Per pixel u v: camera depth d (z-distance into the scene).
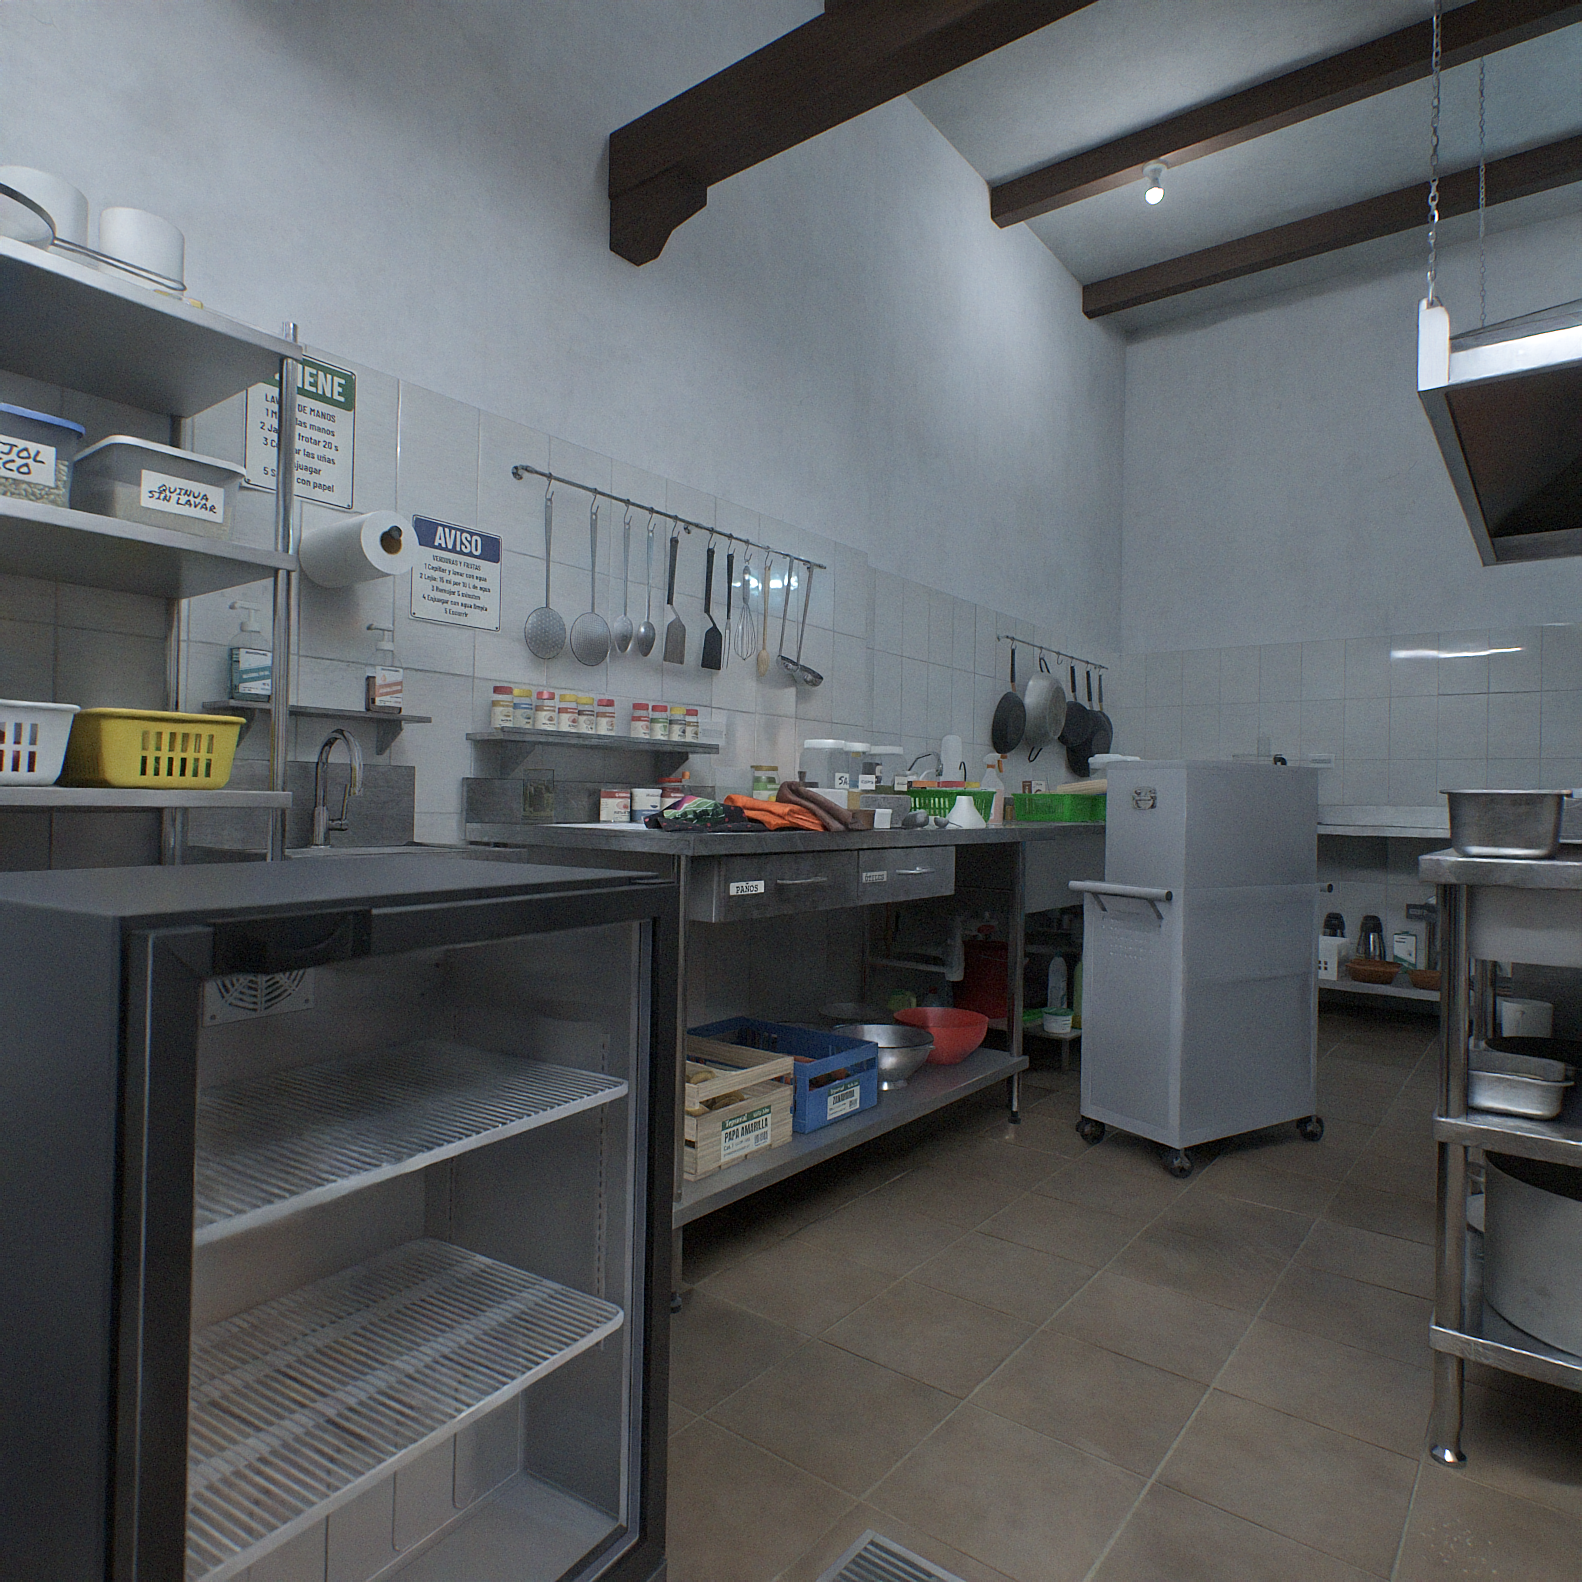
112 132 1.729
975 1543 1.323
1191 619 5.598
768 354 3.128
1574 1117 1.529
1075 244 4.944
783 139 2.361
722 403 2.963
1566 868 1.410
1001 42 2.047
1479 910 1.540
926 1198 2.476
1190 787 2.652
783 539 3.192
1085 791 4.349
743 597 2.974
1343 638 5.139
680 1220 1.892
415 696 2.188
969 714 4.391
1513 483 3.175
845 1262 2.123
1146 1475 1.465
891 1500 1.401
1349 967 4.589
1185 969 2.638
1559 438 2.980
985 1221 2.353
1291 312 5.316
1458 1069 1.505
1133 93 3.891
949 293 4.217
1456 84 3.807
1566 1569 1.299
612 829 1.959
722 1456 1.488
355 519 1.869
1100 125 4.077
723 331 2.963
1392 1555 1.317
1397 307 5.020
